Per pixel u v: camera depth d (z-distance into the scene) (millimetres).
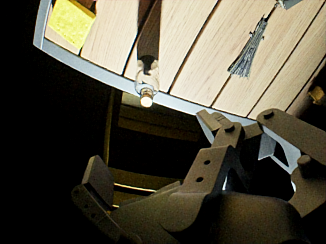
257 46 395
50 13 216
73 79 897
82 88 944
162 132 736
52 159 974
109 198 78
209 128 104
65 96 902
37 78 755
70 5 215
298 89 498
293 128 81
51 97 849
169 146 1374
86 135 1063
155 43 325
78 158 1096
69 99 922
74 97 935
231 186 75
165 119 717
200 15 336
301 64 466
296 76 476
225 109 440
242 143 89
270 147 95
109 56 299
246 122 480
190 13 328
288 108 517
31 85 737
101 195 72
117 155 1234
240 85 427
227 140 87
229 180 74
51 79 817
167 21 318
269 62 429
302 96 515
